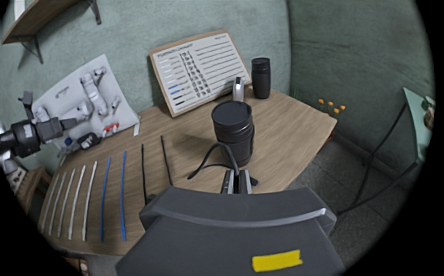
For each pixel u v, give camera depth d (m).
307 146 0.259
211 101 0.576
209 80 0.581
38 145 0.088
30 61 0.196
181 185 0.254
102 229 0.114
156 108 0.630
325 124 0.292
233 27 0.721
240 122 0.191
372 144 0.438
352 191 0.376
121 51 0.502
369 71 0.426
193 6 0.574
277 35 0.907
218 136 0.220
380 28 0.248
